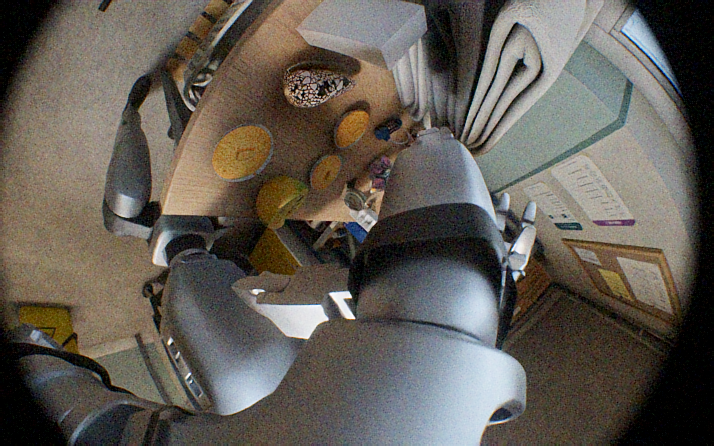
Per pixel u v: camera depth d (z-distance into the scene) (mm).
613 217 261
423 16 92
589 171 285
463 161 53
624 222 220
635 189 151
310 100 164
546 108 300
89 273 594
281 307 71
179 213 182
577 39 102
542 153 436
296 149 258
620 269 284
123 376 791
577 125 243
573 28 59
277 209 225
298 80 147
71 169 345
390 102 327
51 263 341
